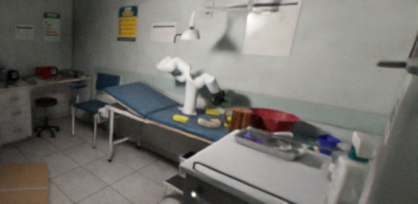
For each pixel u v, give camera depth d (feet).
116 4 9.631
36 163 7.679
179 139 8.169
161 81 8.379
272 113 5.653
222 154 3.094
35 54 11.237
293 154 2.895
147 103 7.385
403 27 4.245
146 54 8.787
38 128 11.370
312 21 5.164
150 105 7.286
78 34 11.933
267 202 2.211
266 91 6.000
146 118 6.711
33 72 11.370
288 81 5.627
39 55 11.378
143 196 6.631
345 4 4.753
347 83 4.878
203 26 7.016
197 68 7.331
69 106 13.177
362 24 4.615
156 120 6.436
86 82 11.741
